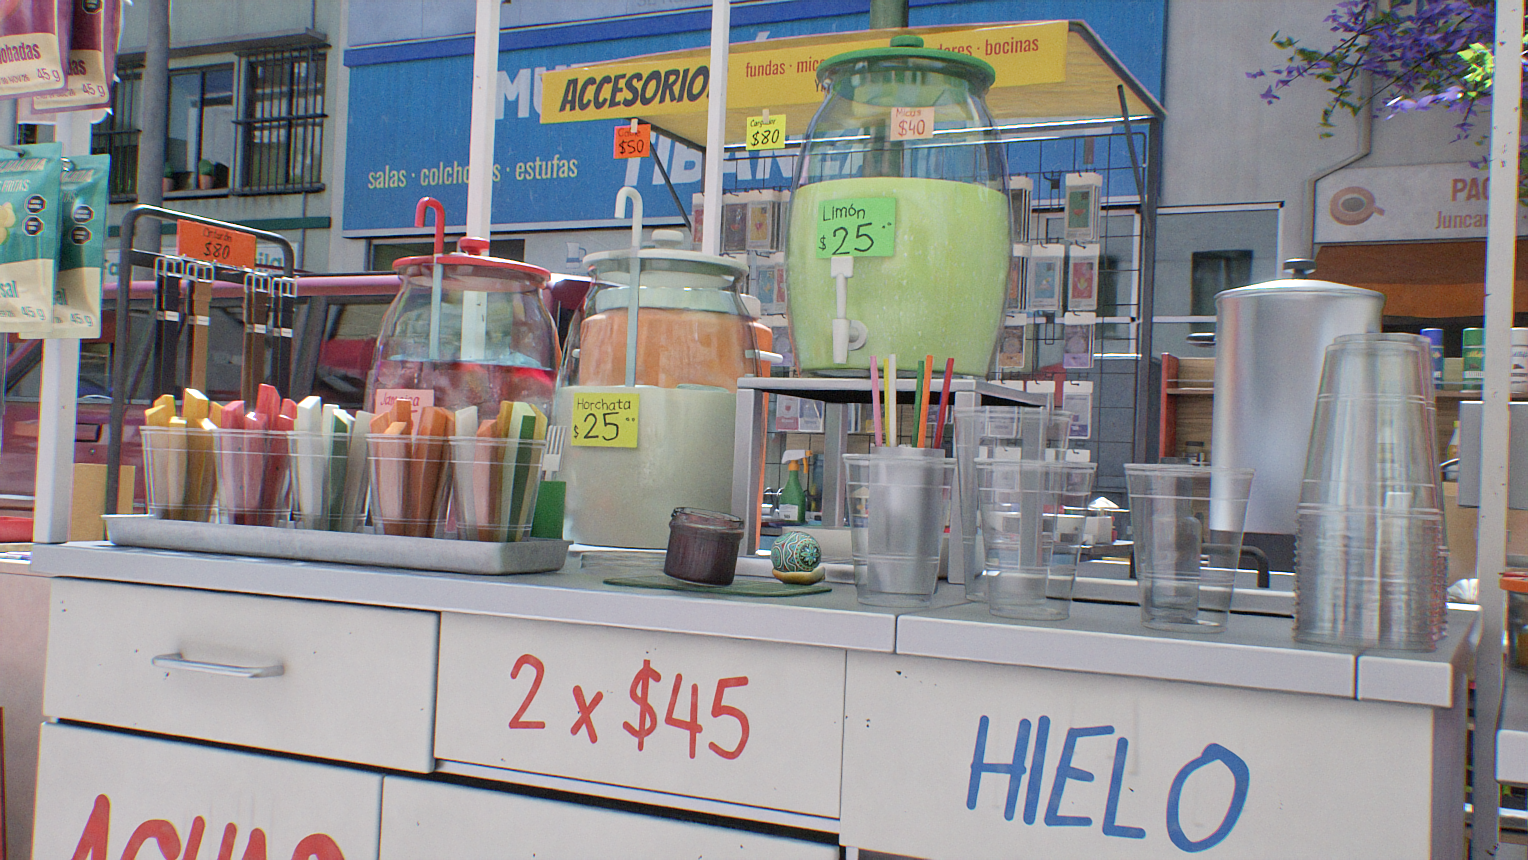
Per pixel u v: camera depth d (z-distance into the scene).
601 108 4.119
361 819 1.367
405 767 1.348
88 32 1.485
